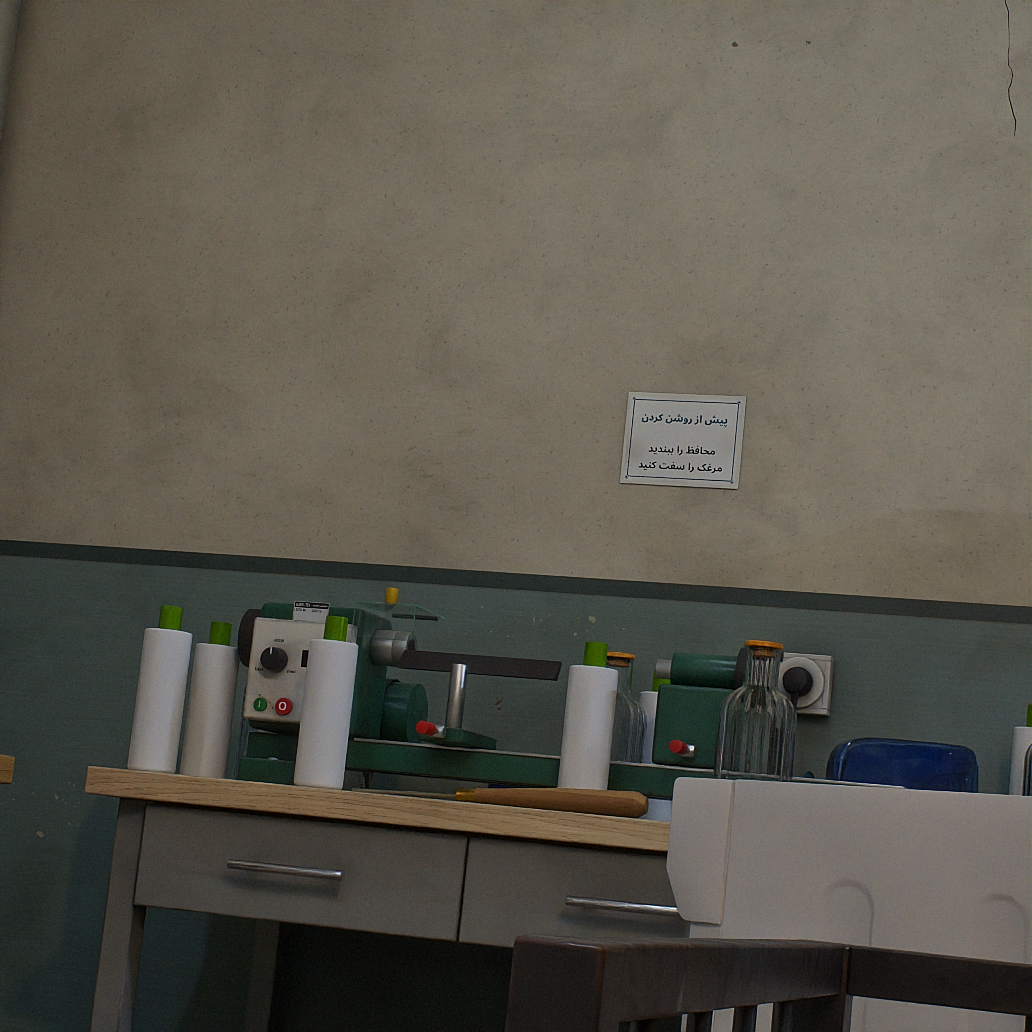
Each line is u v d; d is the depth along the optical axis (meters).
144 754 2.962
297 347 3.640
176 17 3.807
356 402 3.594
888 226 3.402
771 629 3.346
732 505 3.395
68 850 3.600
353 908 2.823
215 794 2.878
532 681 3.434
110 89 3.819
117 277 3.753
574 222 3.544
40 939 3.587
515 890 2.770
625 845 2.720
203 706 3.125
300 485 3.597
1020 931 1.833
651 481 3.434
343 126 3.685
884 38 3.454
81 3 3.864
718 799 2.065
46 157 3.831
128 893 2.932
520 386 3.522
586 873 2.749
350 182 3.664
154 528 3.655
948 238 3.373
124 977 2.914
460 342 3.563
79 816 3.605
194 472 3.653
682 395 3.444
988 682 3.245
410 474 3.548
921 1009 1.881
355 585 3.541
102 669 3.638
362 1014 3.419
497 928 2.768
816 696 3.268
